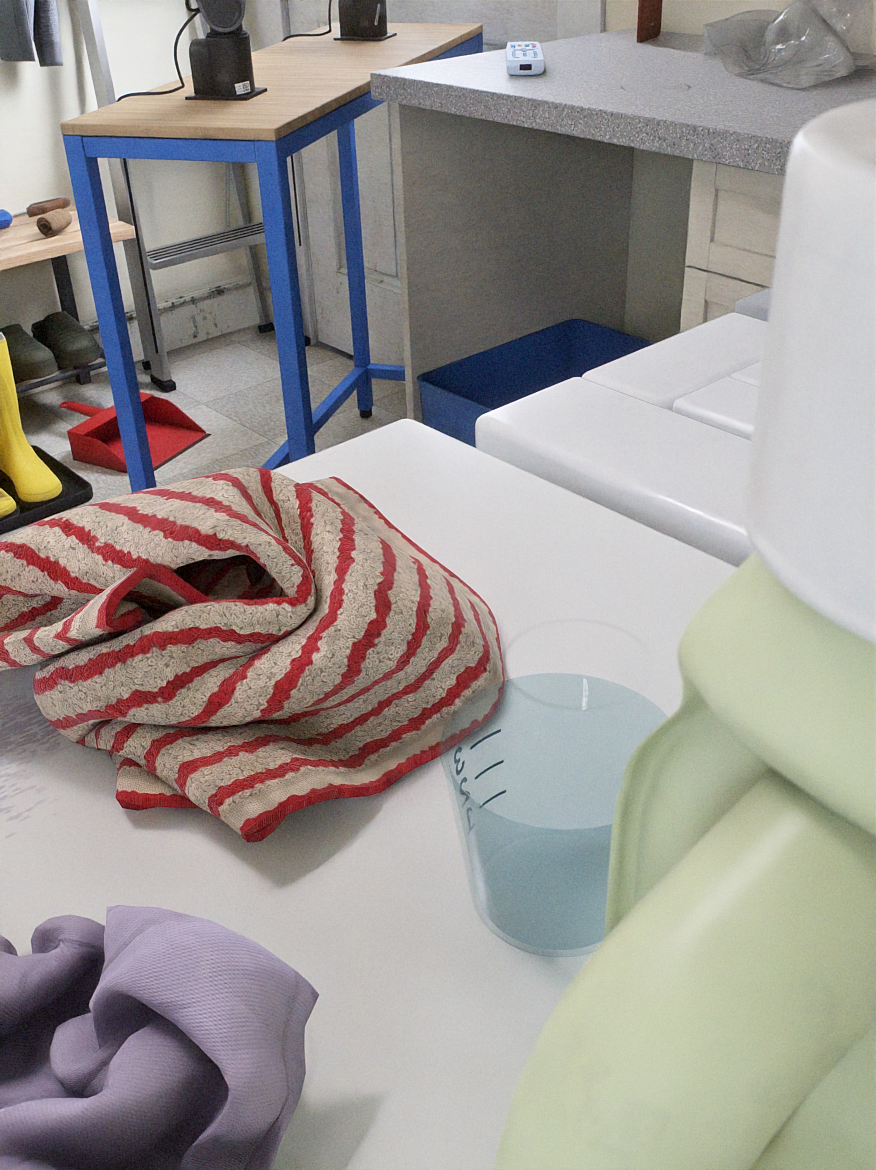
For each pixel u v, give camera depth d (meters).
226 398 2.986
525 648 0.486
